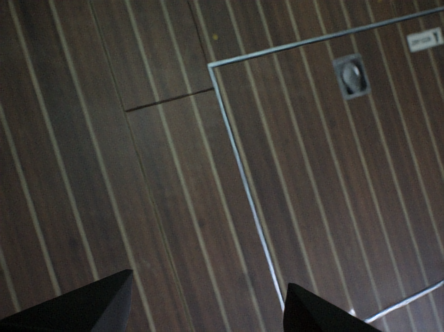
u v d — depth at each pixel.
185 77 1.614
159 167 1.558
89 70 1.511
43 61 1.468
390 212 1.838
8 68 1.433
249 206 1.649
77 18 1.513
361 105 1.837
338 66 1.837
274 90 1.720
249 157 1.665
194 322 1.551
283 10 1.761
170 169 1.569
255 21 1.719
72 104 1.485
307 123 1.753
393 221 1.839
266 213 1.668
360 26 1.868
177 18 1.623
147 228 1.528
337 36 1.855
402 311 1.816
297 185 1.717
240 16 1.701
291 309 0.224
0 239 1.386
